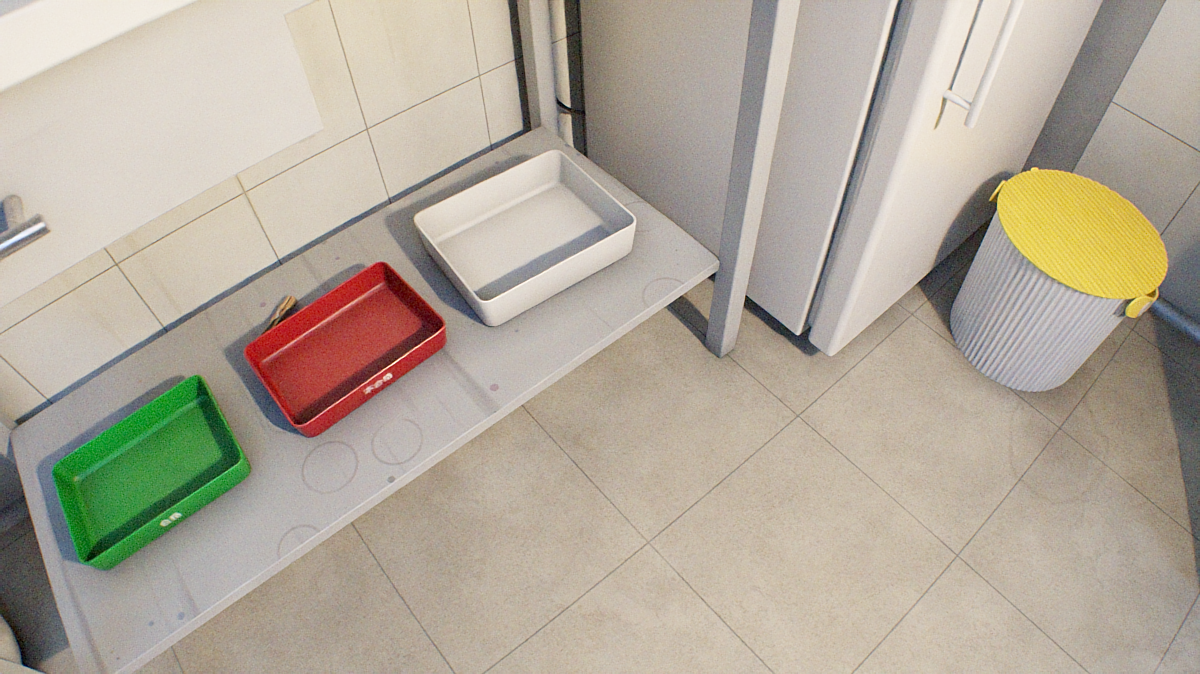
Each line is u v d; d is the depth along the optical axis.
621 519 0.960
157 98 0.339
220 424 0.823
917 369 1.095
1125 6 0.948
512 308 0.895
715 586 0.900
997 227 0.965
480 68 1.075
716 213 1.085
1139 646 0.817
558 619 0.879
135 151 0.348
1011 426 1.027
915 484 0.977
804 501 0.968
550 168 1.046
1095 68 1.040
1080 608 0.854
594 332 0.899
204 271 0.965
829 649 0.845
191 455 0.797
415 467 0.791
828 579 0.900
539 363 0.873
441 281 0.957
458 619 0.880
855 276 0.918
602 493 0.984
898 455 1.006
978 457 0.998
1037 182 0.988
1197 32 0.885
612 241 0.926
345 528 0.955
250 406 0.842
